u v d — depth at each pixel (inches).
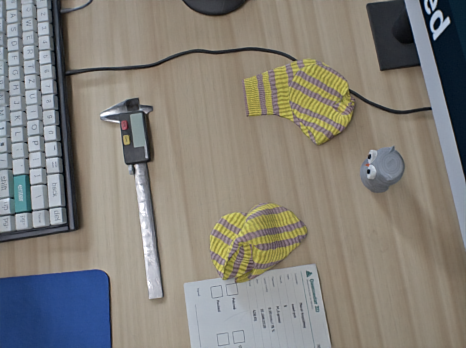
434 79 10.50
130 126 19.59
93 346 17.93
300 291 18.16
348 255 18.71
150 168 19.67
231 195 19.34
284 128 19.98
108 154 19.84
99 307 18.26
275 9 21.28
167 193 19.41
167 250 18.87
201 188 19.43
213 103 20.29
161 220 19.16
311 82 19.86
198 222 19.11
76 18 21.35
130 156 19.29
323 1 21.34
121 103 20.22
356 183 19.37
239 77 20.55
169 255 18.82
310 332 17.81
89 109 20.32
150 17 21.30
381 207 19.13
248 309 18.04
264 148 19.79
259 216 17.83
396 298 18.29
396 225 18.95
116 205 19.33
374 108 20.11
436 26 9.98
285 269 18.36
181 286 18.54
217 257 18.61
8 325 18.15
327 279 18.50
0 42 20.15
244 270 17.85
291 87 19.89
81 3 21.53
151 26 21.19
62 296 18.38
